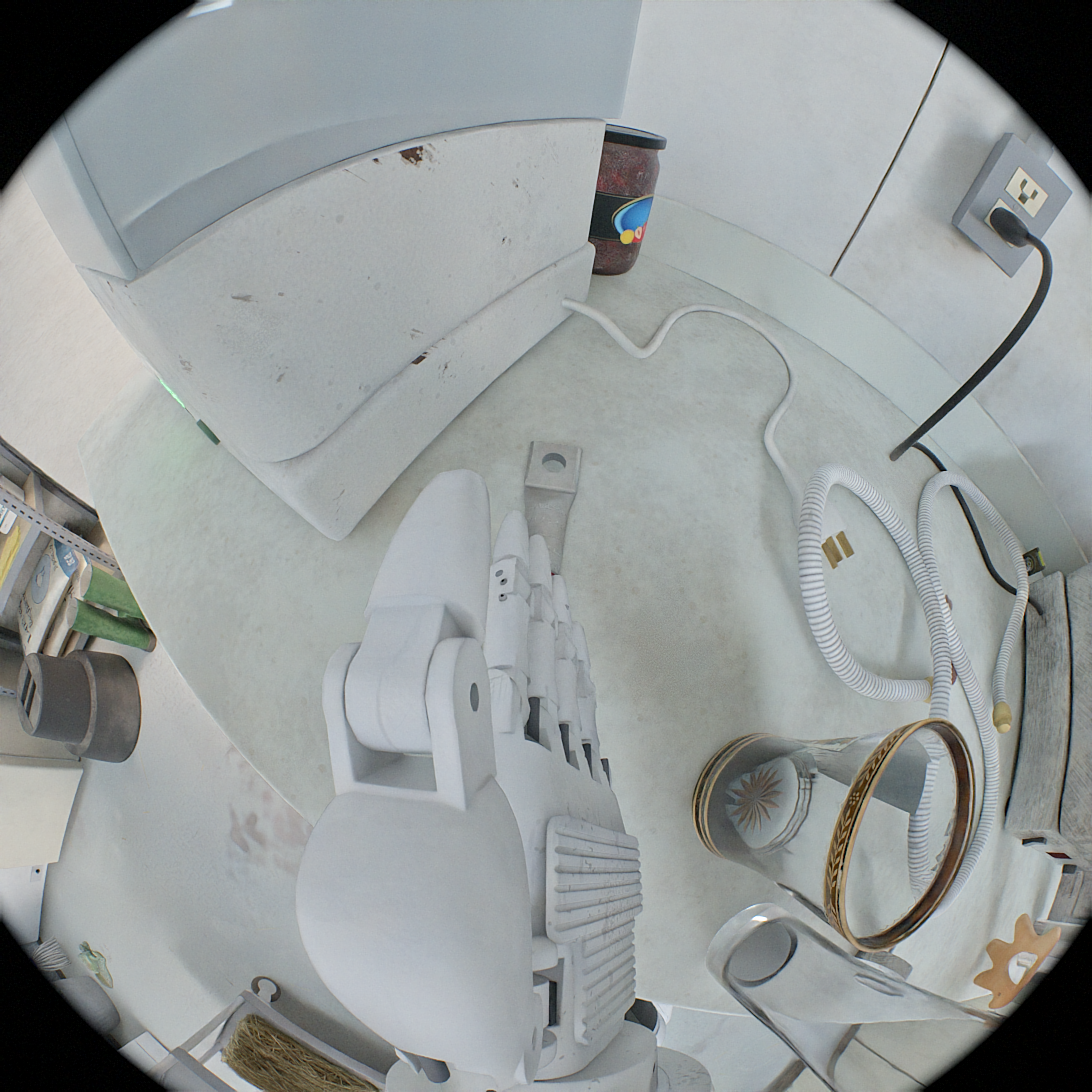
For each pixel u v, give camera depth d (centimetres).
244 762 81.1
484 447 23.2
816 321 30.5
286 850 72.9
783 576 21.3
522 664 10.1
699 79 15.6
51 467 55.3
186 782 74.4
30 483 52.7
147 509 19.9
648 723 17.7
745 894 14.0
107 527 18.9
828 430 27.1
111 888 46.1
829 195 19.5
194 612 17.6
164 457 21.7
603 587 20.3
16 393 33.0
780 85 12.4
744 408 26.7
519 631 10.8
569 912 5.3
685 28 10.8
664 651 19.2
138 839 60.4
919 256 17.9
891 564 22.5
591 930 5.7
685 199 28.5
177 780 73.8
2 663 45.2
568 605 16.7
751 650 19.4
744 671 18.9
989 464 25.3
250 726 15.7
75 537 66.9
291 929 61.9
